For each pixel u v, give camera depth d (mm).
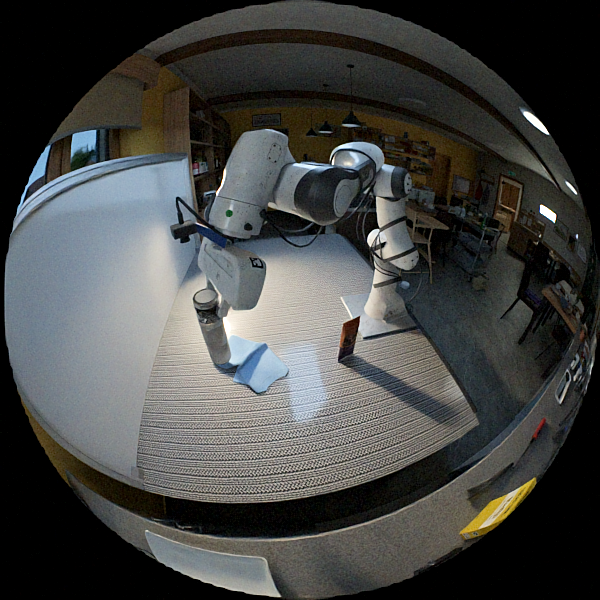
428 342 893
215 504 797
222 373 789
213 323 381
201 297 364
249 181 283
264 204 318
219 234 309
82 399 315
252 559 175
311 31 617
